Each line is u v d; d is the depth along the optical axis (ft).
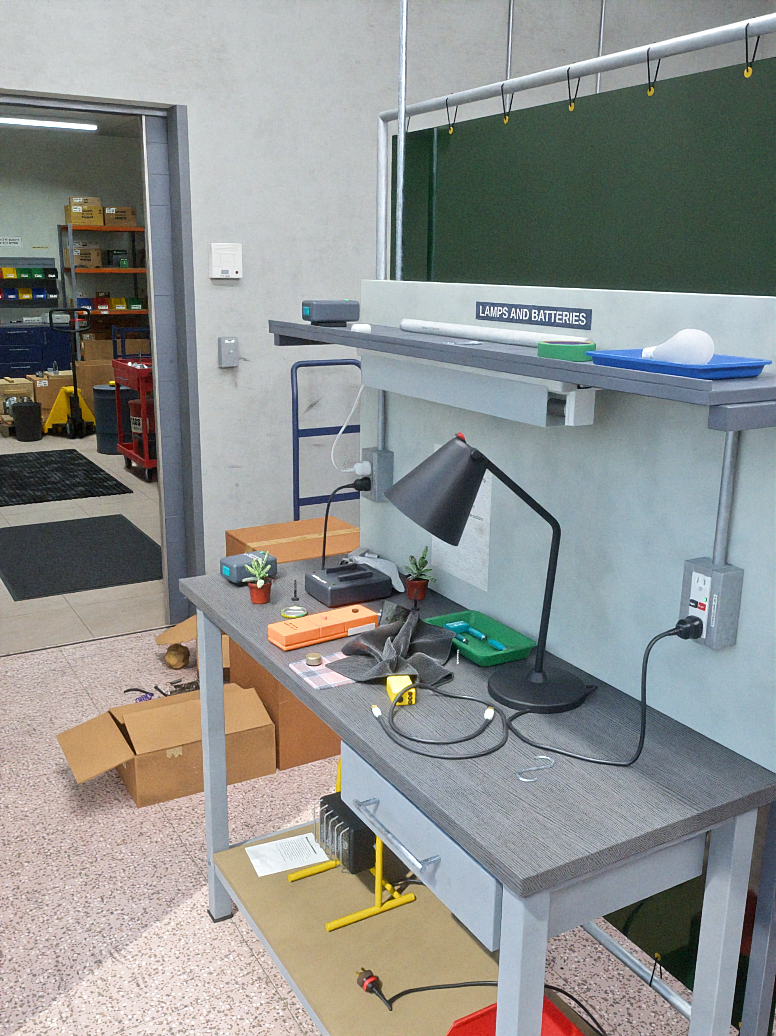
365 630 6.351
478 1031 5.716
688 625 4.688
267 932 6.934
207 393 13.334
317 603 6.903
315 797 9.910
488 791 4.471
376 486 7.455
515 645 6.108
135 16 11.758
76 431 30.756
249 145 12.820
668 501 5.041
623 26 15.357
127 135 36.663
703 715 5.012
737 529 4.674
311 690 5.501
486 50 14.244
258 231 13.157
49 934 7.859
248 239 13.113
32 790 9.979
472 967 6.614
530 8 14.446
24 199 35.936
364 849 7.029
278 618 6.604
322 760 10.647
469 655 5.915
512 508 6.224
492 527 6.442
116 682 12.548
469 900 4.417
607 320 5.269
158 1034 6.858
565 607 5.880
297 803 9.797
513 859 3.963
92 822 9.425
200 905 8.232
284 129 13.006
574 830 4.171
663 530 5.097
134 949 7.699
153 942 7.780
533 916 4.077
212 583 7.304
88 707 11.839
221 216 12.855
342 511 14.861
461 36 13.989
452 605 6.896
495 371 5.182
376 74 13.476
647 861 4.655
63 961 7.559
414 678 5.559
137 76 11.928
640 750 4.661
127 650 13.579
